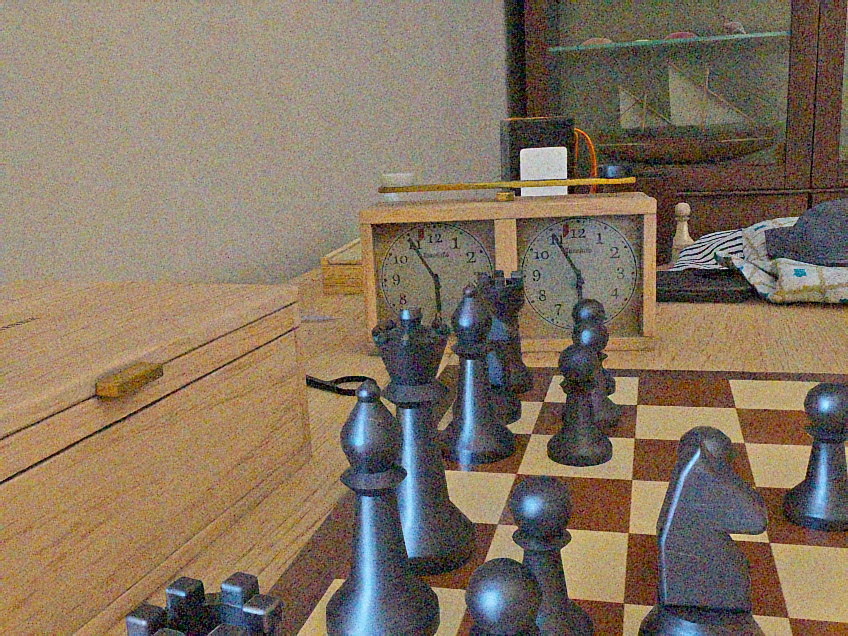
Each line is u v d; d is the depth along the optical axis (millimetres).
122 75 672
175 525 327
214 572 328
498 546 302
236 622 169
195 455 337
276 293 395
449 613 263
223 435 355
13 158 565
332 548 307
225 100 820
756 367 538
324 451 439
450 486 351
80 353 307
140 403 305
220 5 809
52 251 601
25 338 333
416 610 249
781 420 404
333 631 250
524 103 2281
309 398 522
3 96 556
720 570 224
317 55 1019
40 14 587
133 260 688
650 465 362
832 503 302
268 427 389
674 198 872
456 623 258
